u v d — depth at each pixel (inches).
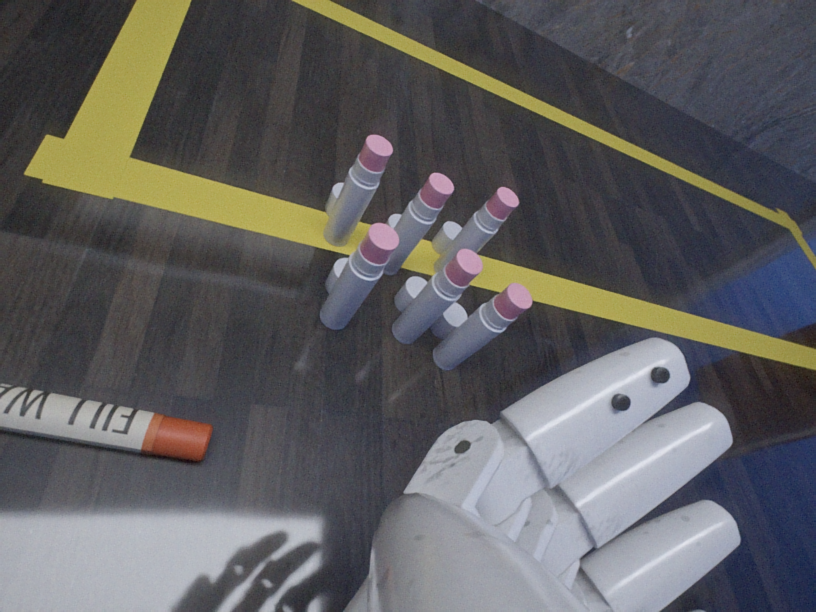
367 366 8.88
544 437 2.58
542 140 17.08
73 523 5.83
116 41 10.25
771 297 19.05
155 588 5.86
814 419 15.49
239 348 7.94
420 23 17.54
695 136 25.67
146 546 6.03
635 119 22.73
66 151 8.37
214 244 8.76
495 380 10.14
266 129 10.95
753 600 10.21
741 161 27.17
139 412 6.33
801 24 22.86
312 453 7.58
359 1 16.27
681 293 15.85
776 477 12.89
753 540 11.18
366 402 8.49
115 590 5.69
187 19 11.70
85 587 5.58
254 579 6.37
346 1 15.85
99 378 6.77
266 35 12.84
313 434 7.75
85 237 7.74
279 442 7.44
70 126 8.68
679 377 2.73
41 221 7.55
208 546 6.33
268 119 11.16
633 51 23.74
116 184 8.47
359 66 14.13
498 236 12.86
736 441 12.92
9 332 6.57
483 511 2.61
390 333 9.52
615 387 2.65
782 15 22.45
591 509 2.94
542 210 14.59
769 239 22.50
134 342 7.24
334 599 6.67
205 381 7.41
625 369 2.69
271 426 7.51
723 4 21.90
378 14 16.40
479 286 11.45
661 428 3.14
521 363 10.75
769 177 28.09
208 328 7.88
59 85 9.03
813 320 19.79
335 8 15.26
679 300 15.54
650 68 24.58
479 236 9.64
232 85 11.20
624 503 2.97
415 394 9.04
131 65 10.09
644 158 20.62
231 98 10.96
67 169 8.20
